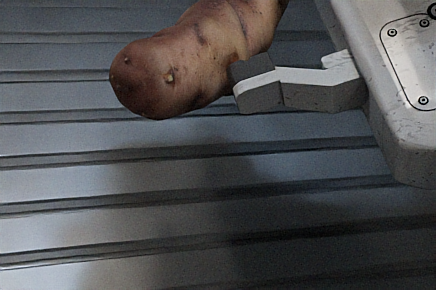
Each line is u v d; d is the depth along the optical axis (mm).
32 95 580
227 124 611
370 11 335
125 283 523
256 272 551
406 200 616
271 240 582
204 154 606
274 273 555
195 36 343
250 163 598
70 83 594
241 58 354
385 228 613
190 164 584
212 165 588
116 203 563
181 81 334
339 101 342
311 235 593
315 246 574
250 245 561
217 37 347
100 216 544
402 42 327
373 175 621
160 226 551
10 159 552
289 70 339
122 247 542
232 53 352
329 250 575
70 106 584
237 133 609
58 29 618
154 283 528
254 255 558
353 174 616
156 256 539
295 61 662
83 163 576
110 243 536
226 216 569
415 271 600
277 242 568
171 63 331
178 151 593
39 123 584
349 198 604
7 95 575
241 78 341
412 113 312
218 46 347
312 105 347
